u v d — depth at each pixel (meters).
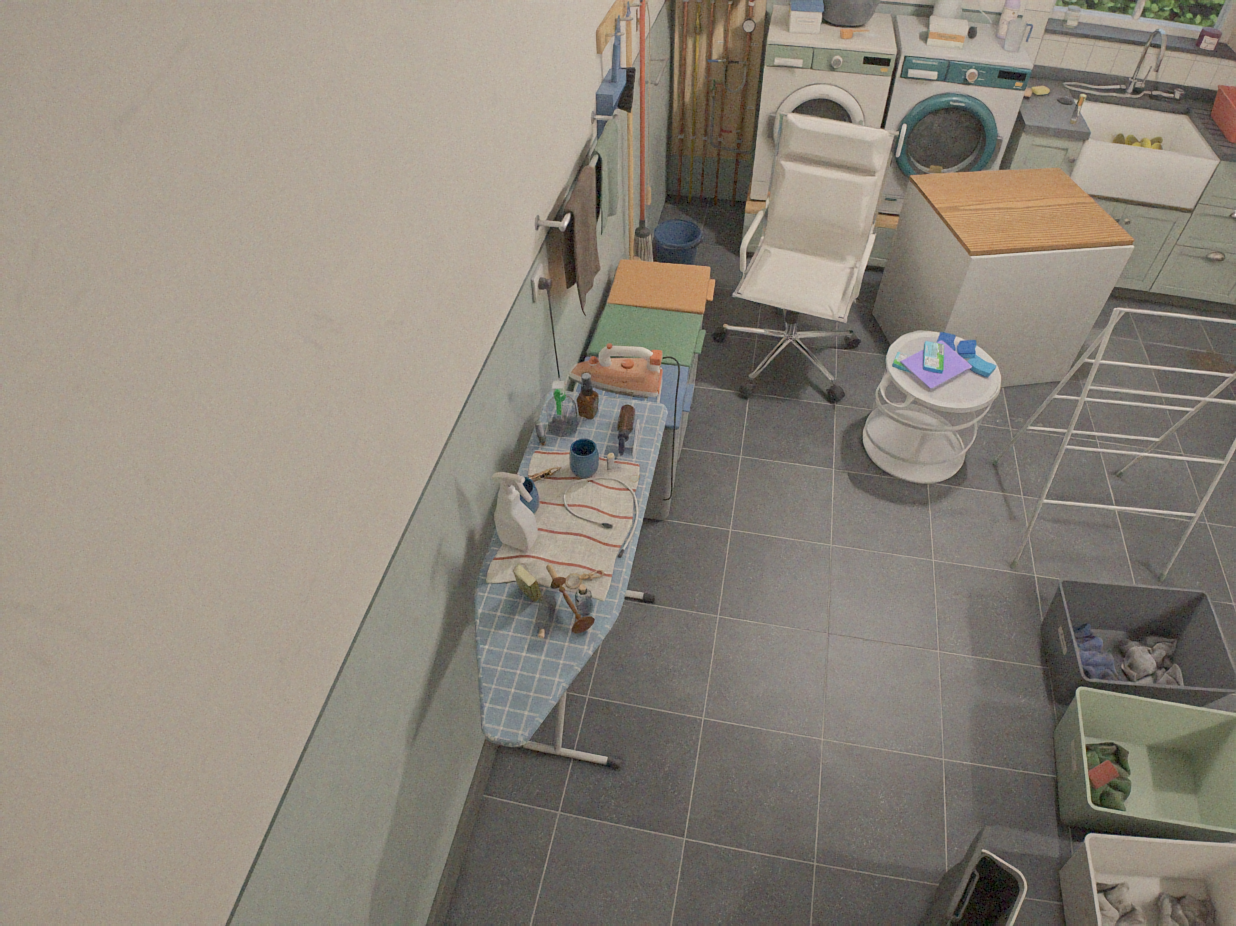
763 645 2.665
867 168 3.041
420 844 1.880
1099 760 2.281
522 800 2.339
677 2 3.758
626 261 3.210
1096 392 3.446
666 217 4.504
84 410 0.715
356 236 1.180
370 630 1.440
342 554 1.290
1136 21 3.480
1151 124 3.554
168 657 0.885
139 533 0.813
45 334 0.656
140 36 0.698
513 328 2.049
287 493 1.098
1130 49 3.450
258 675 1.083
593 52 2.430
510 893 2.160
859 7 3.326
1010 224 2.988
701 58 3.952
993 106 3.338
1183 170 3.258
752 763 2.393
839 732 2.448
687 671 2.610
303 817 1.264
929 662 2.596
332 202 1.097
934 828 2.234
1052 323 3.197
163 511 0.847
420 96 1.311
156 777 0.883
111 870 0.817
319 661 1.258
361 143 1.147
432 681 1.816
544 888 2.168
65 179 0.648
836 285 3.187
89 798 0.776
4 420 0.627
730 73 3.981
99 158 0.681
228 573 0.984
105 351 0.730
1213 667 2.334
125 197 0.722
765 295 3.169
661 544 2.962
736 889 2.149
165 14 0.723
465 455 1.826
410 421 1.488
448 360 1.634
